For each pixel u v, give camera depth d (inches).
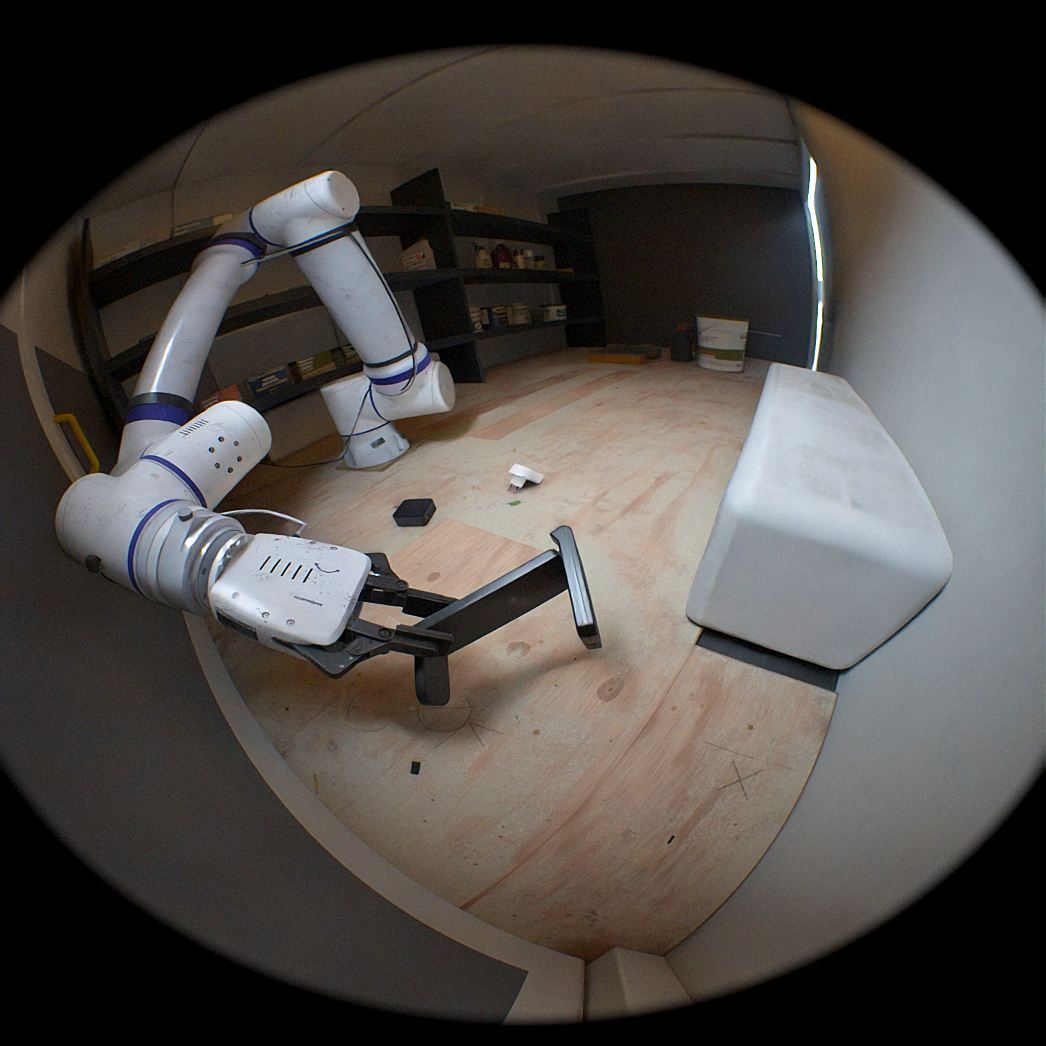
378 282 18.72
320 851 5.72
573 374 63.06
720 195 41.16
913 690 5.69
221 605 6.84
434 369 29.40
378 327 22.01
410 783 10.94
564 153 31.00
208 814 3.88
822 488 9.47
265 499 35.08
